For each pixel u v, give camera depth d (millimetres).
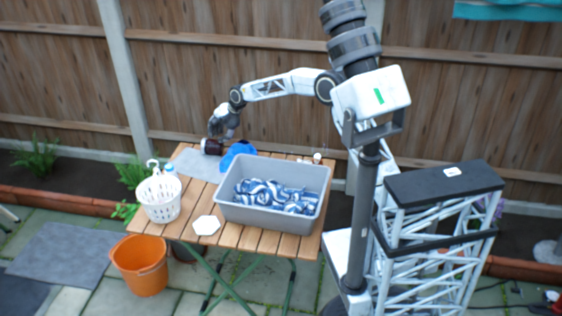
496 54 2165
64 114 3027
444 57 2205
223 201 1721
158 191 1889
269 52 2432
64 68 2794
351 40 1023
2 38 2752
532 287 2383
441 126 2475
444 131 2492
